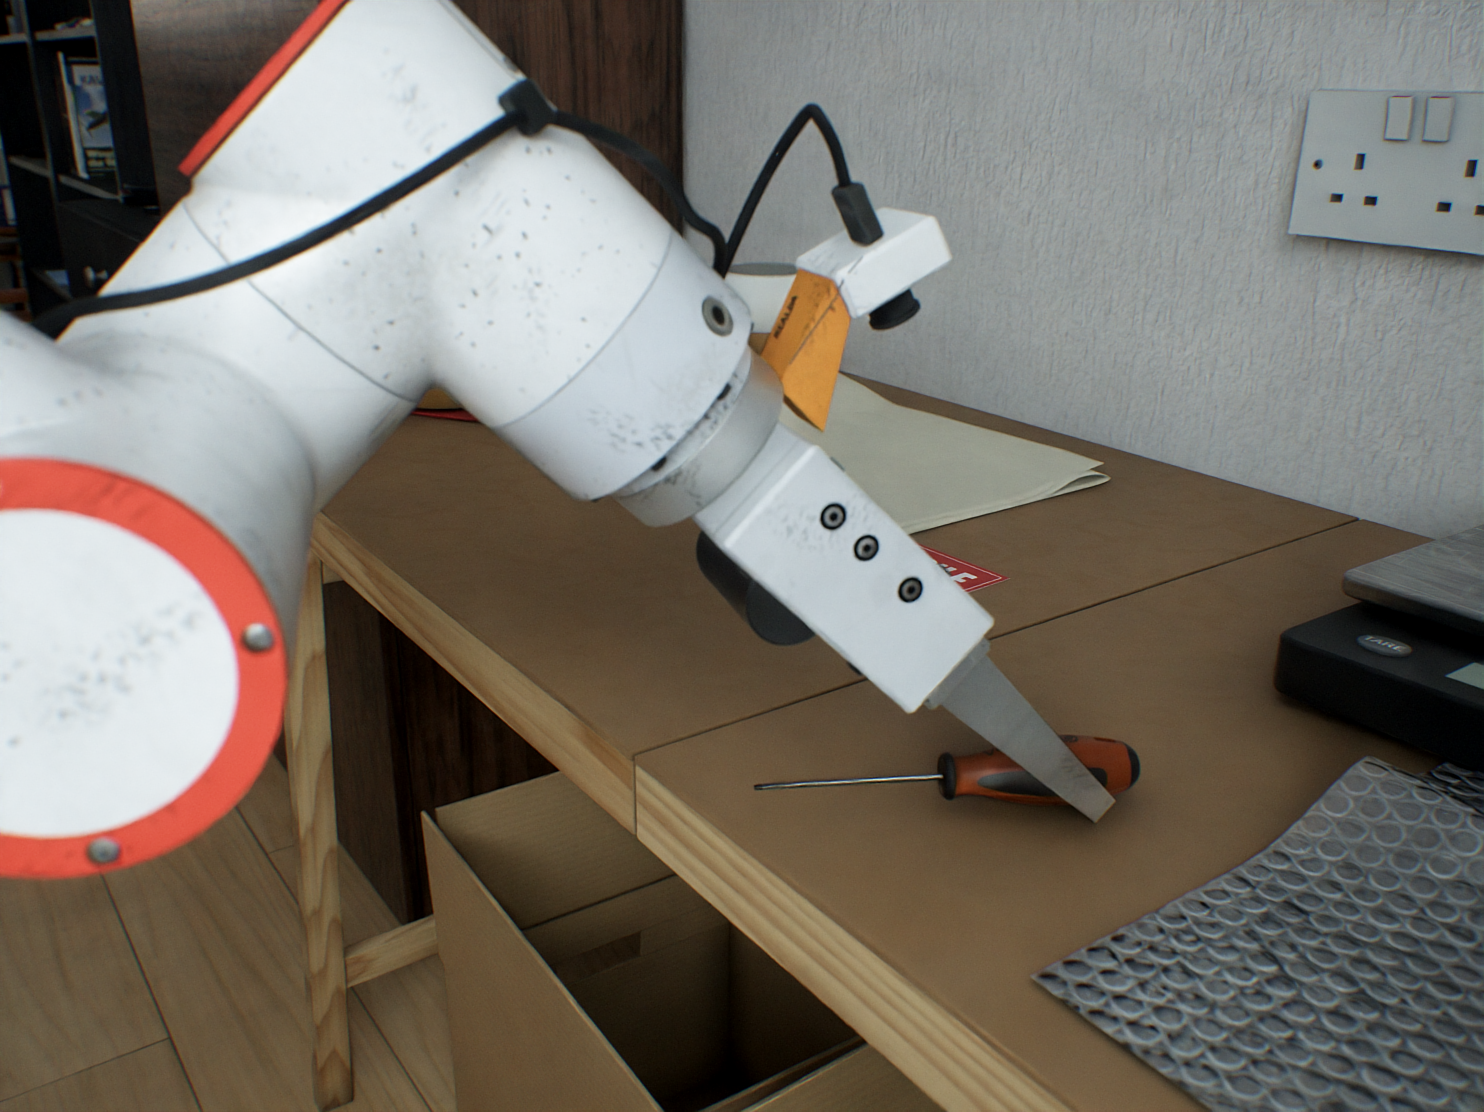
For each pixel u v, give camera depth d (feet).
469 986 3.485
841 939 1.408
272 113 0.979
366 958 4.142
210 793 0.783
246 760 0.781
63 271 12.297
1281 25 2.743
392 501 2.741
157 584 0.732
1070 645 2.080
